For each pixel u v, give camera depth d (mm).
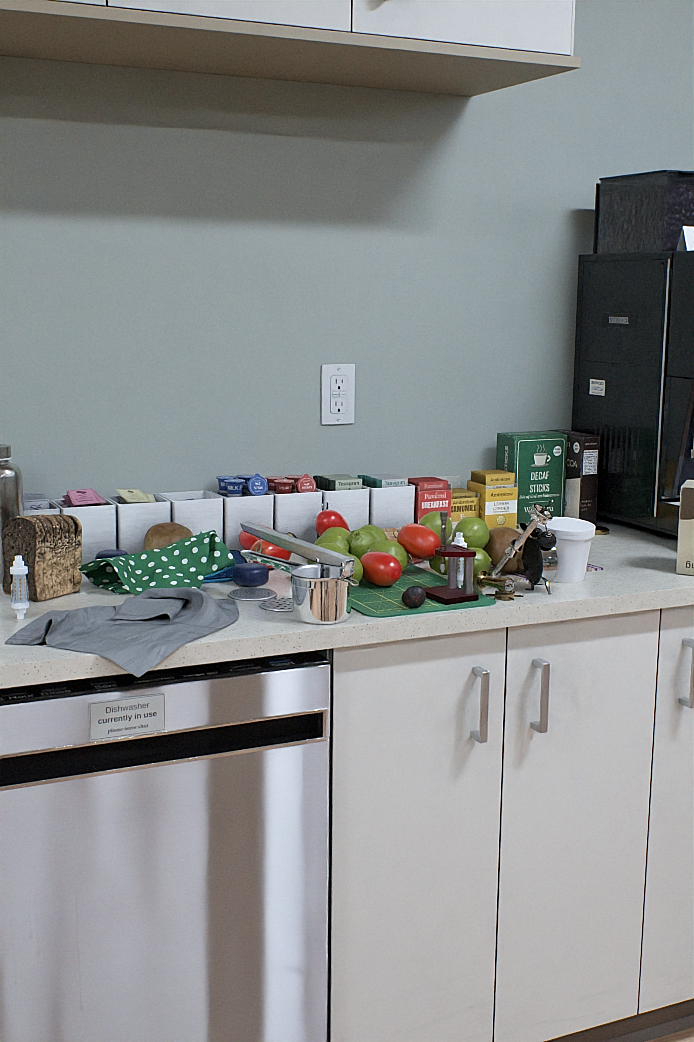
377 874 1872
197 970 1748
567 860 2025
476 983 1987
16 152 2062
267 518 2249
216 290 2247
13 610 1819
